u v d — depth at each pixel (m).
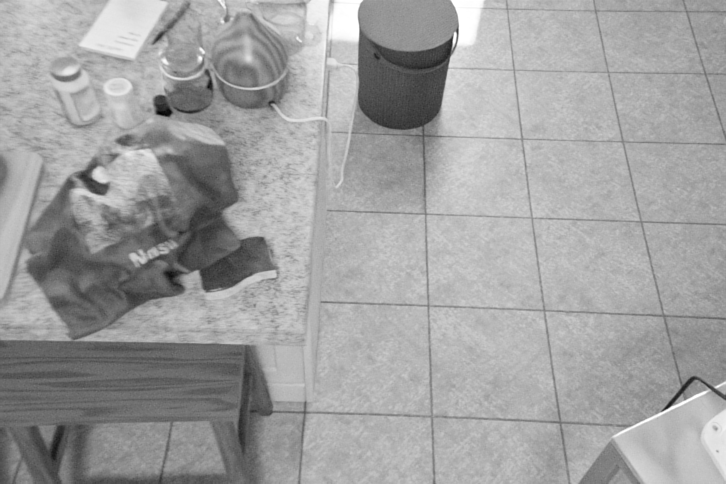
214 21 1.503
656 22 2.965
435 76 2.462
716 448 1.194
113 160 1.057
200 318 1.129
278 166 1.301
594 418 2.042
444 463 1.956
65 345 1.422
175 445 1.959
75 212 1.044
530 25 2.940
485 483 1.932
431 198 2.446
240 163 1.302
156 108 1.292
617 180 2.515
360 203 2.423
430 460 1.959
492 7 2.993
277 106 1.382
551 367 2.122
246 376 1.726
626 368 2.129
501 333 2.174
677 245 2.374
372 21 2.399
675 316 2.231
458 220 2.399
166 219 1.073
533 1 3.020
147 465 1.930
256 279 1.162
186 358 1.413
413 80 2.429
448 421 2.019
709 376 2.127
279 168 1.299
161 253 1.060
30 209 1.216
